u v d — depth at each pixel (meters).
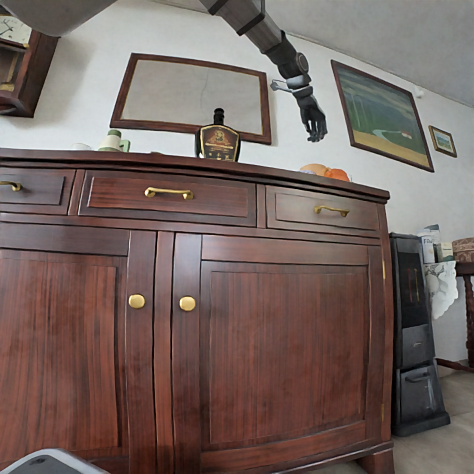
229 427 0.487
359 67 1.521
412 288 0.869
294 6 1.235
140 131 1.016
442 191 1.482
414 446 0.657
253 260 0.574
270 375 0.534
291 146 1.189
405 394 0.744
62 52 0.992
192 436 0.463
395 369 0.771
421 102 1.654
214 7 0.431
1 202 0.450
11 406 0.390
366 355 0.611
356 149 1.307
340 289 0.618
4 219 0.449
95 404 0.431
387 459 0.556
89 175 0.517
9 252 0.447
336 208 0.613
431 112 1.664
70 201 0.497
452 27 1.309
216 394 0.498
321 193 0.656
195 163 0.561
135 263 0.510
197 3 1.228
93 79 1.006
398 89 1.572
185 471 0.441
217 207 0.572
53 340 0.436
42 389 0.409
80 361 0.442
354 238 0.658
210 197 0.573
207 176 0.582
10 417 0.386
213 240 0.560
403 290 0.851
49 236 0.471
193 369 0.496
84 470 0.295
